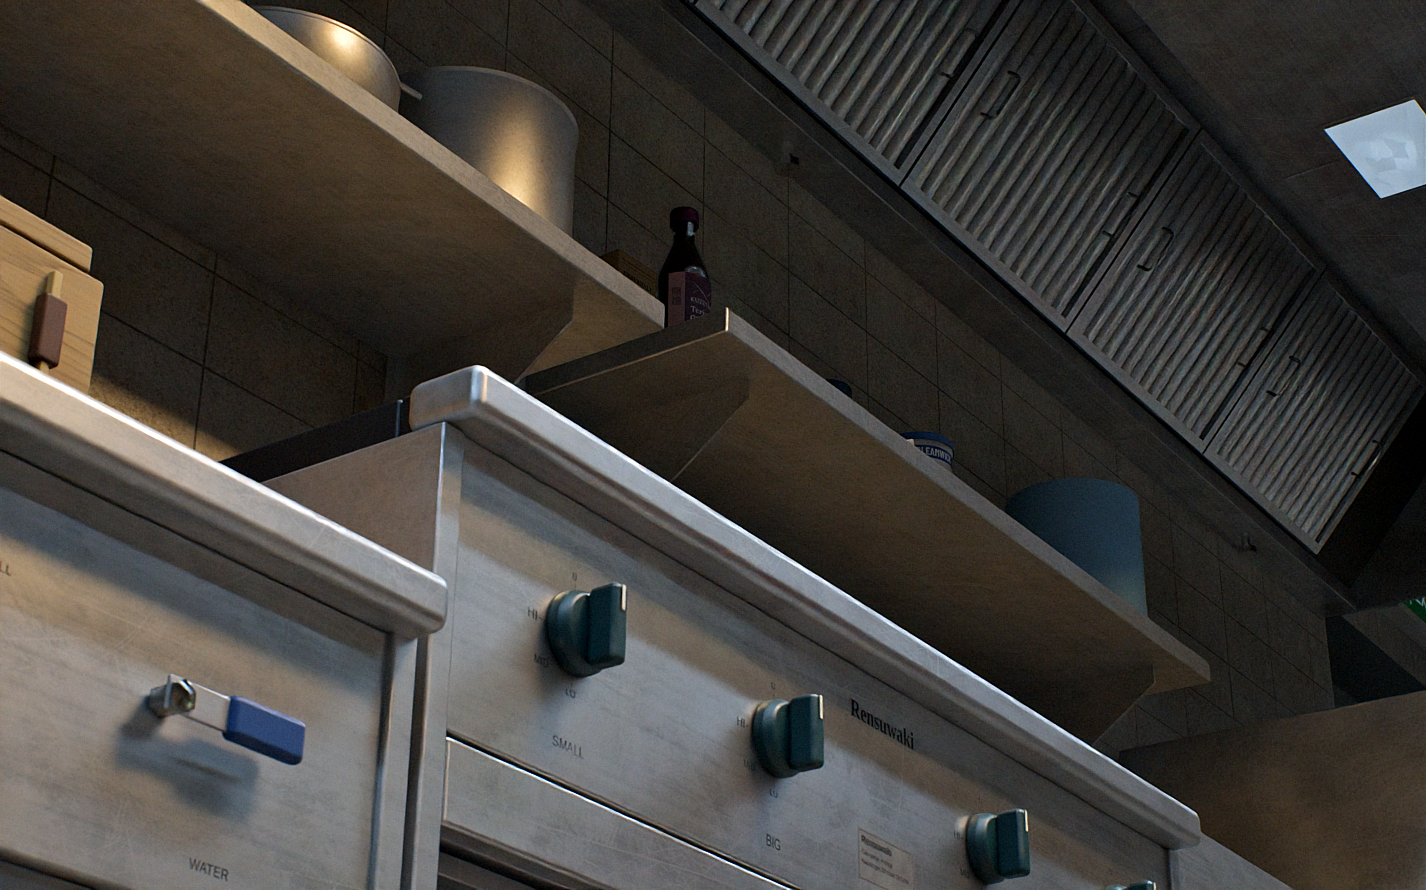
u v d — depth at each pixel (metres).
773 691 1.480
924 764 1.617
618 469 1.353
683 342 2.539
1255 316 4.037
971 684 1.646
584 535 1.355
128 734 1.035
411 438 1.278
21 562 1.010
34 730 0.993
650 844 1.329
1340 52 3.034
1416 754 3.437
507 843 1.226
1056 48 3.459
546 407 1.311
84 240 2.152
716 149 3.153
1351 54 3.037
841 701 1.546
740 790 1.421
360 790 1.147
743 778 1.427
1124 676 3.344
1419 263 3.482
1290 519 4.344
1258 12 2.963
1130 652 3.284
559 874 1.262
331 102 2.064
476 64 2.739
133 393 2.154
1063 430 3.865
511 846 1.228
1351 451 4.401
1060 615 3.172
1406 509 4.634
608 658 1.292
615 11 2.977
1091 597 3.118
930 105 3.341
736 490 2.849
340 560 1.137
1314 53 3.036
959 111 3.377
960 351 3.618
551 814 1.262
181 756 1.057
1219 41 3.016
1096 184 3.631
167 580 1.077
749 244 3.162
